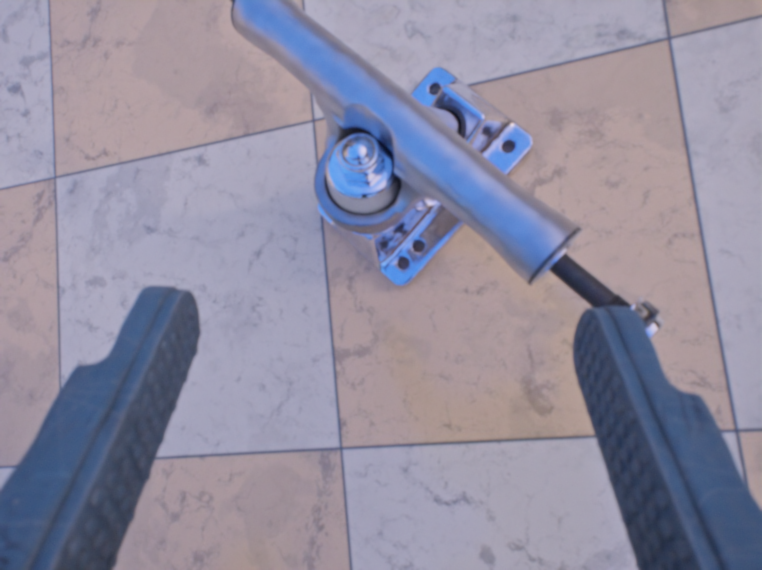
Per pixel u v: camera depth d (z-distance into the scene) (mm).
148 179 276
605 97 217
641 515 99
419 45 241
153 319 119
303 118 254
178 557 251
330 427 237
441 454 222
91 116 290
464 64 235
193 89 273
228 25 271
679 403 104
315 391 240
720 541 85
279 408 244
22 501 86
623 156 213
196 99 272
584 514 205
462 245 228
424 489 223
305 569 234
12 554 80
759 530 86
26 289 291
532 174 222
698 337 200
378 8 249
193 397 257
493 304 222
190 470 254
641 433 101
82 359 277
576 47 222
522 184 223
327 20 255
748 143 202
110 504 95
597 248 213
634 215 210
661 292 205
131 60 286
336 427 236
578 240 215
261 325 250
